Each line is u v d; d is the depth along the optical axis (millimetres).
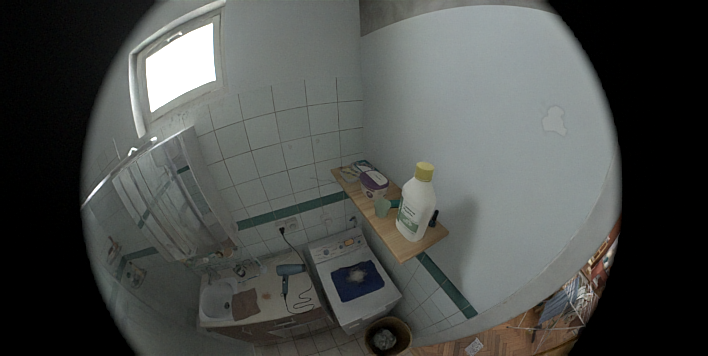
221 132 561
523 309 193
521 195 240
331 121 774
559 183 141
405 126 566
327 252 1059
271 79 553
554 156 144
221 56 431
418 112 483
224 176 664
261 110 602
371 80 650
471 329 376
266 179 782
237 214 797
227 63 420
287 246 1088
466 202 406
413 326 855
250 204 807
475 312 377
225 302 822
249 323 668
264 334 871
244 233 878
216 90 506
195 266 698
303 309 789
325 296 1580
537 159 186
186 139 416
